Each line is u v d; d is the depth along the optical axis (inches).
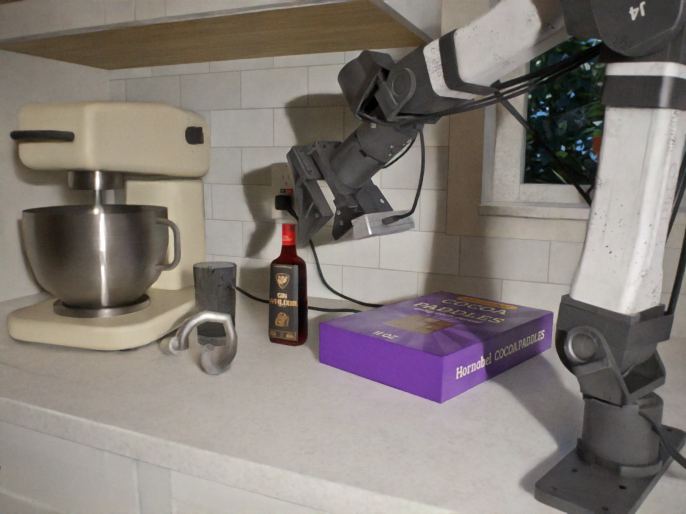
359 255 43.88
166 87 48.91
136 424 23.03
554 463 20.30
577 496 17.49
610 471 18.95
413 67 24.00
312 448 21.29
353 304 43.51
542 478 18.54
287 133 44.92
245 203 47.30
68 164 30.89
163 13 32.74
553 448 21.40
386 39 37.91
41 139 30.85
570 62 21.51
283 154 45.30
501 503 17.85
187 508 23.37
